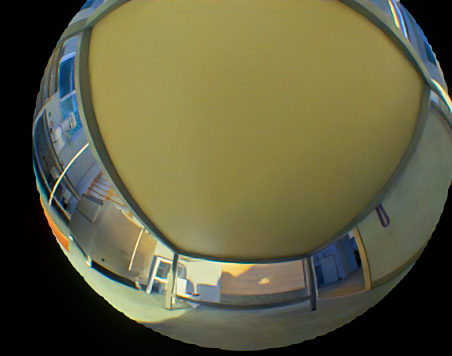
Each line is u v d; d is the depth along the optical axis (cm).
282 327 20.6
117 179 39.1
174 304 56.6
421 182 28.2
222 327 24.9
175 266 78.8
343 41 18.4
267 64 22.6
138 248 88.2
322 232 64.9
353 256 218.7
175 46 20.4
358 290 35.7
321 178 37.9
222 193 41.4
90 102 23.7
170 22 17.5
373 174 38.5
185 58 21.9
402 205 40.8
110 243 58.3
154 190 43.0
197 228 58.1
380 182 42.0
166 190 42.3
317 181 38.6
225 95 25.9
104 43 16.3
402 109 23.9
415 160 37.4
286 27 18.6
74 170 174.7
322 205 46.5
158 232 66.1
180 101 26.4
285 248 77.9
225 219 50.9
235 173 36.6
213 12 17.3
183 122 28.9
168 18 17.0
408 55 12.3
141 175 39.1
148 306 24.0
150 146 32.5
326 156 33.4
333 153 32.9
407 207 35.3
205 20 18.1
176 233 66.0
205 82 24.5
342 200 45.9
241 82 24.6
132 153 34.1
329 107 26.4
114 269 42.8
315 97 25.5
